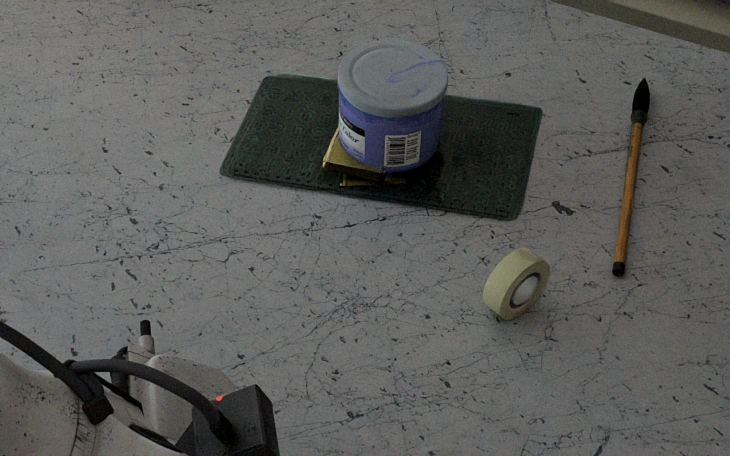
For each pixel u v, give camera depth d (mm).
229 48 1078
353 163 920
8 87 1046
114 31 1108
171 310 829
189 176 940
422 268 850
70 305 837
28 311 834
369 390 766
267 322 816
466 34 1078
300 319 817
